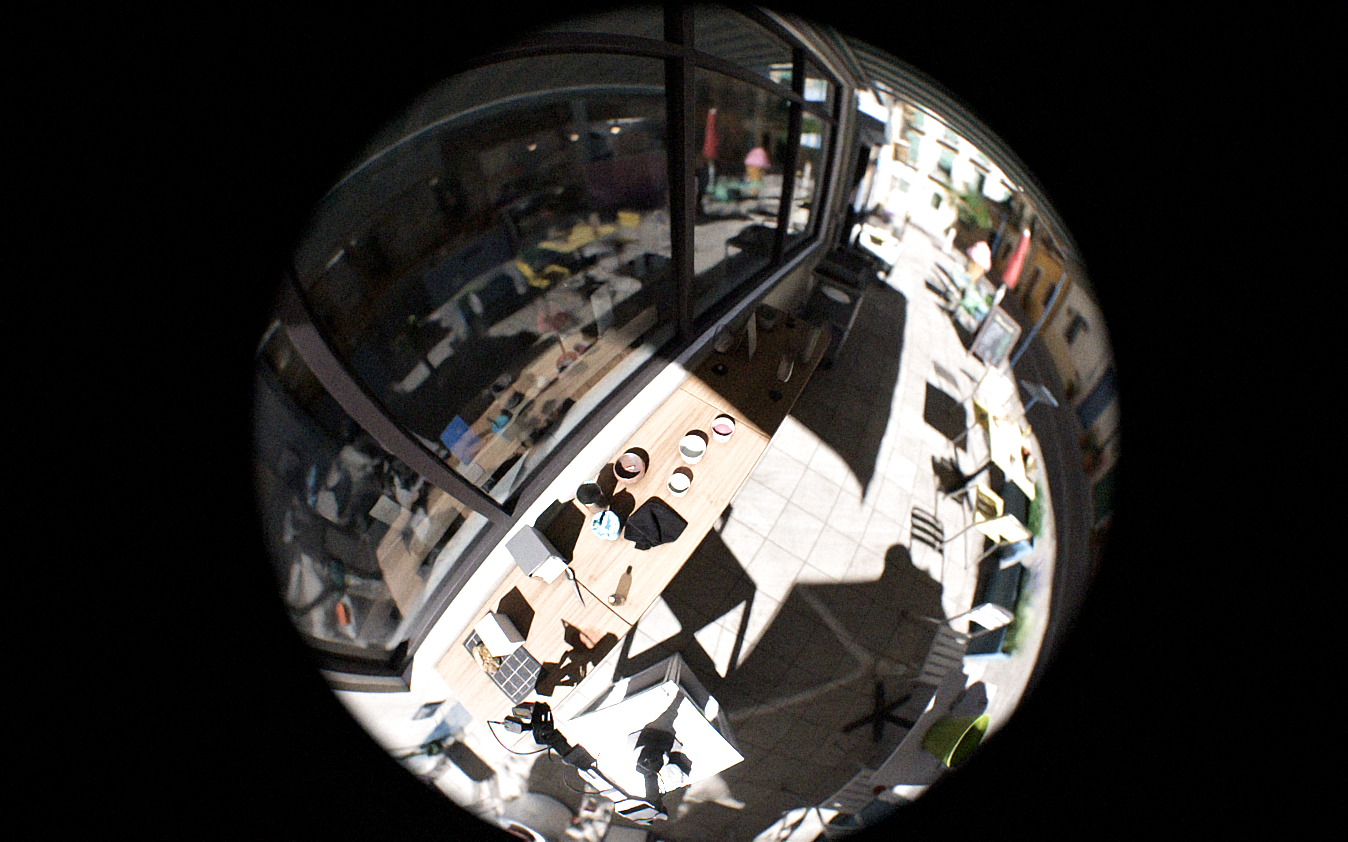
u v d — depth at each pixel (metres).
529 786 0.658
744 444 1.091
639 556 0.883
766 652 1.397
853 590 1.559
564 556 0.862
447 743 0.690
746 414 1.160
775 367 1.295
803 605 1.542
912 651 1.231
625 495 0.991
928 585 1.483
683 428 1.129
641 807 0.251
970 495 1.817
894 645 1.292
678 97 0.420
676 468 1.043
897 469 2.004
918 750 0.388
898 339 2.882
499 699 0.562
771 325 1.405
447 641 0.628
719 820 0.592
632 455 1.039
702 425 1.135
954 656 0.841
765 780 0.828
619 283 1.802
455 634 0.661
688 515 0.955
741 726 1.122
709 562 1.718
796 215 1.556
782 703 1.192
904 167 1.801
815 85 0.659
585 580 0.836
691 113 0.478
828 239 2.151
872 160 2.027
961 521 1.705
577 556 0.877
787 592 1.596
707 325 1.350
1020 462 1.168
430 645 0.597
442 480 0.557
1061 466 1.794
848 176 1.516
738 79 0.474
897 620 1.390
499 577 0.797
